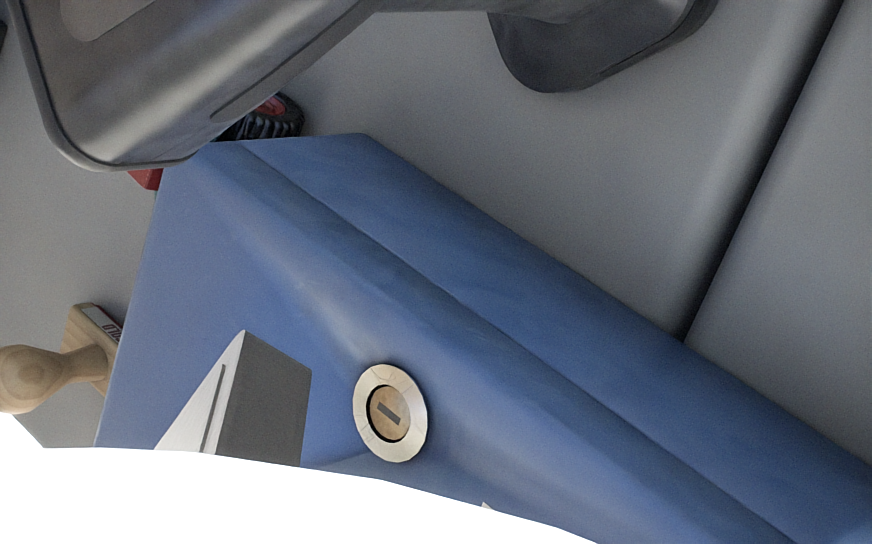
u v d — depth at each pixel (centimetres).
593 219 44.7
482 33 46.8
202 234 43.5
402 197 46.0
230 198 42.4
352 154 48.2
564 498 35.2
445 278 41.2
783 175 40.1
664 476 34.6
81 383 65.9
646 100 42.8
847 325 39.3
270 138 50.9
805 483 36.8
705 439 37.2
